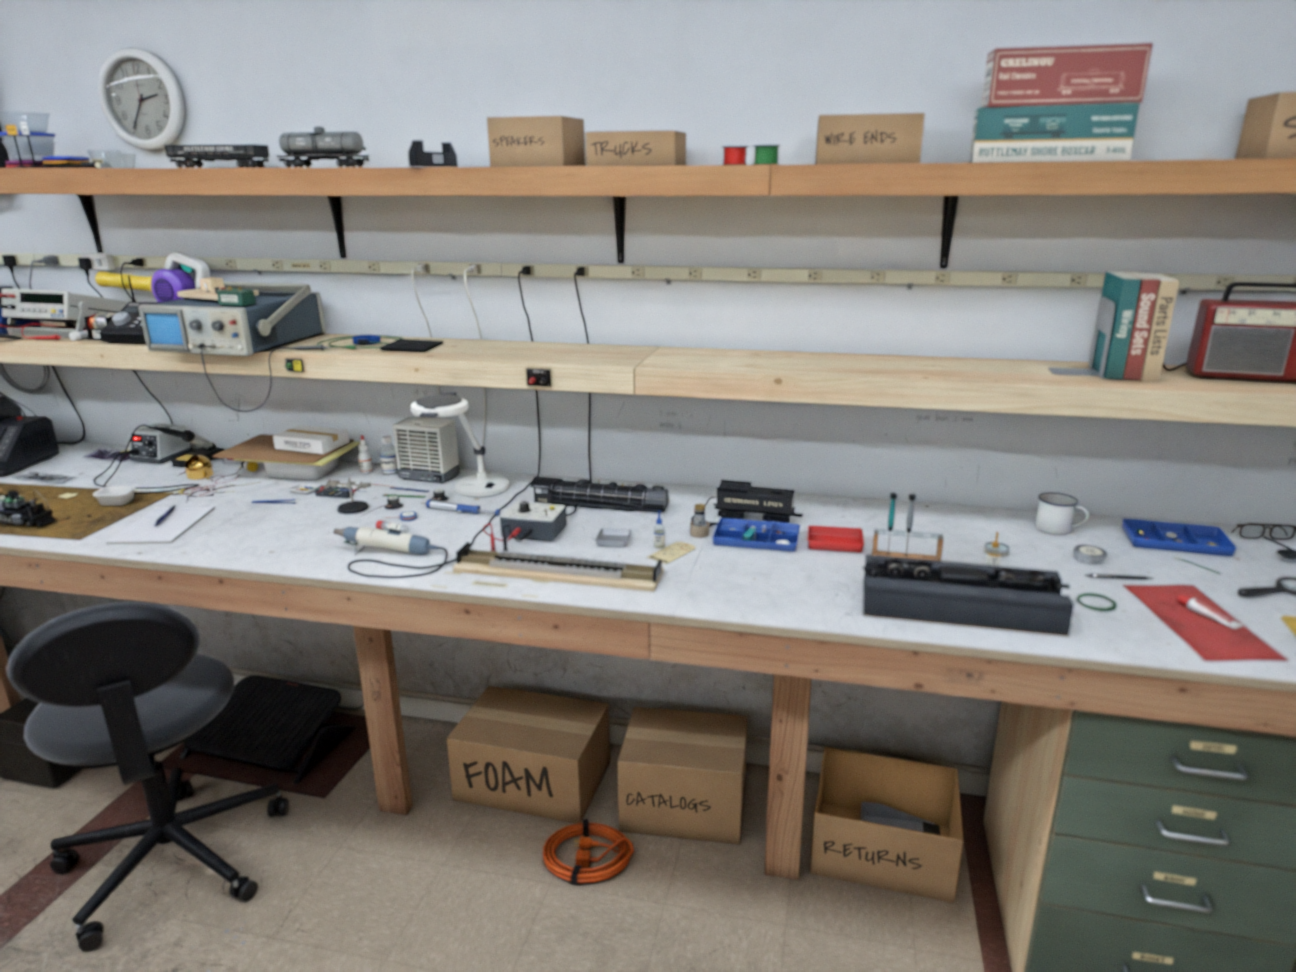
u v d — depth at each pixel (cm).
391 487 242.3
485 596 180.7
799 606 175.2
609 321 232.9
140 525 216.2
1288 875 165.9
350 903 219.1
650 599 178.4
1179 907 169.1
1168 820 167.6
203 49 232.5
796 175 186.3
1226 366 186.2
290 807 252.4
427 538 199.3
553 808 245.3
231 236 249.4
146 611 187.3
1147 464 214.6
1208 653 156.9
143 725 203.4
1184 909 173.3
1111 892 175.8
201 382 268.8
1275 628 166.0
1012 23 189.8
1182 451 211.8
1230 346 184.7
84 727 202.7
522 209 227.8
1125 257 200.2
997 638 162.8
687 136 212.5
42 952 206.5
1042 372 197.1
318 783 261.4
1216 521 215.5
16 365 282.4
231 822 246.8
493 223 230.9
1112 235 199.3
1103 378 190.6
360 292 246.4
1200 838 163.5
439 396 209.5
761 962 202.0
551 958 203.4
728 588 182.9
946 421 221.9
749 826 243.7
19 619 322.1
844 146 186.5
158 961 203.7
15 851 237.3
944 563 177.7
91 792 259.4
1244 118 183.0
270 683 289.6
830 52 199.5
